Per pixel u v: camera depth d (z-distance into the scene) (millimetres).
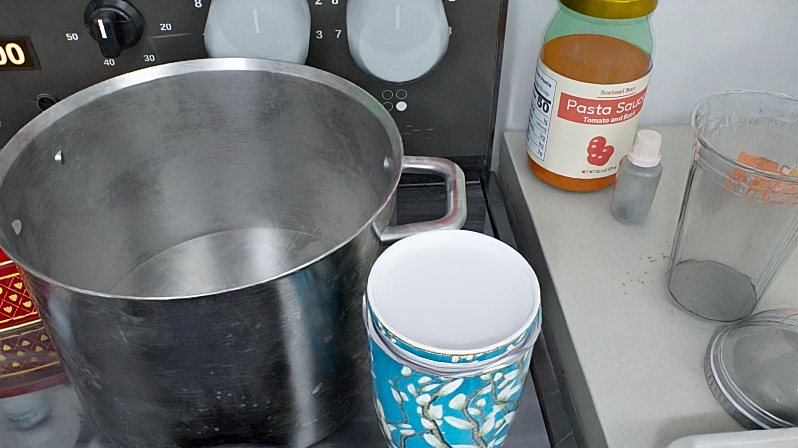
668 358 478
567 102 557
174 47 532
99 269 497
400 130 595
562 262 547
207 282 522
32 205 417
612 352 481
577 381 483
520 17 623
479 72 566
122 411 383
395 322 323
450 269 352
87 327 339
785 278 536
